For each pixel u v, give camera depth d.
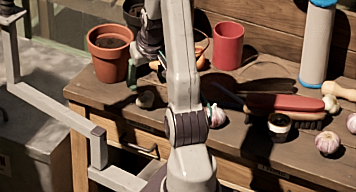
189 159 1.659
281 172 2.046
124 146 2.241
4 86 2.511
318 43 2.152
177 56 1.635
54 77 2.554
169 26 1.636
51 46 2.823
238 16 2.337
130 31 2.204
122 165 2.929
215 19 2.376
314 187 2.025
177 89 1.639
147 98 2.109
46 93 2.491
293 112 2.069
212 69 2.282
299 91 2.216
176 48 1.634
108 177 1.775
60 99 2.470
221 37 2.225
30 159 2.346
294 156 2.013
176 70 1.638
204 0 2.361
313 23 2.128
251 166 2.080
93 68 2.269
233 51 2.244
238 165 2.097
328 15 2.110
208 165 1.659
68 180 2.456
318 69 2.195
